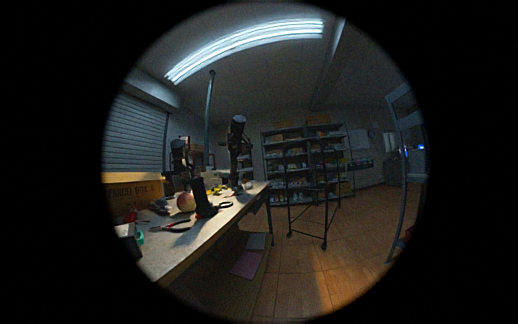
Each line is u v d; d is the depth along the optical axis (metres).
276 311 0.278
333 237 0.943
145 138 1.061
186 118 2.016
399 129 0.370
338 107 2.461
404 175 0.360
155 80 0.903
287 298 0.372
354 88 1.686
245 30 0.665
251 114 2.969
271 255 0.867
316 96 1.941
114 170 0.559
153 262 0.068
